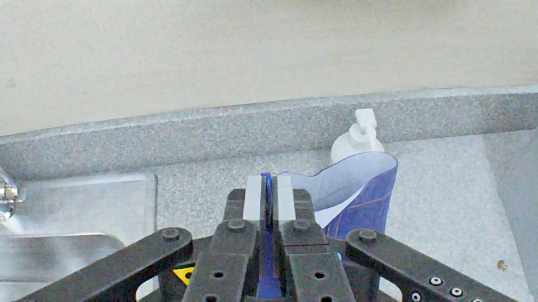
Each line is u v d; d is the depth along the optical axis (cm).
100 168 63.3
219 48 49.3
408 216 58.3
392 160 25.4
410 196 60.1
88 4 41.5
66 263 65.2
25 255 62.6
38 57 46.1
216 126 58.1
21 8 39.9
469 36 50.3
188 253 12.0
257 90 55.8
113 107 55.3
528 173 50.8
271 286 19.7
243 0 44.1
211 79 53.3
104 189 62.0
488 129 64.6
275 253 13.9
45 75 48.7
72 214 59.7
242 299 9.4
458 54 53.0
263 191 15.3
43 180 63.0
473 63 54.5
